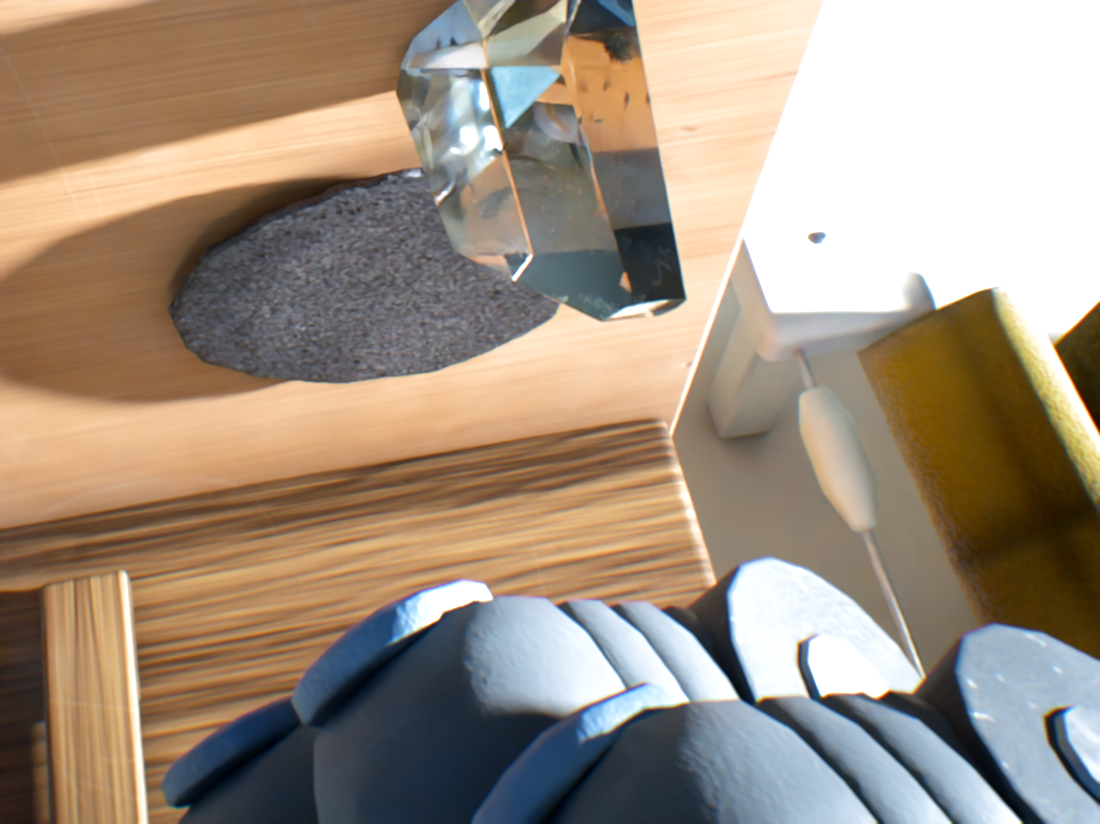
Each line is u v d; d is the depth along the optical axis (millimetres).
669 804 65
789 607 102
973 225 718
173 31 250
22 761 378
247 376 360
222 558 403
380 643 87
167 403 365
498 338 351
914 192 729
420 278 321
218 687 386
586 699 85
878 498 651
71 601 387
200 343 328
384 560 402
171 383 357
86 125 267
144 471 396
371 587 399
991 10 784
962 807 70
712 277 358
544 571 400
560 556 402
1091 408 528
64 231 294
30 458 377
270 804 100
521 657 86
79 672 377
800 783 67
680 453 664
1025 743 76
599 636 92
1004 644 82
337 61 264
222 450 394
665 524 406
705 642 98
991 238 714
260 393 369
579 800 67
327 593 398
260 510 410
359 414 390
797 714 73
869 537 490
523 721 83
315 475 416
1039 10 783
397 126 284
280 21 252
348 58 264
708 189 323
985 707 77
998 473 478
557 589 398
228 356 335
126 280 314
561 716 84
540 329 366
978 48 772
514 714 83
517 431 417
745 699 94
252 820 100
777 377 616
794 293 526
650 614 98
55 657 379
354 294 322
